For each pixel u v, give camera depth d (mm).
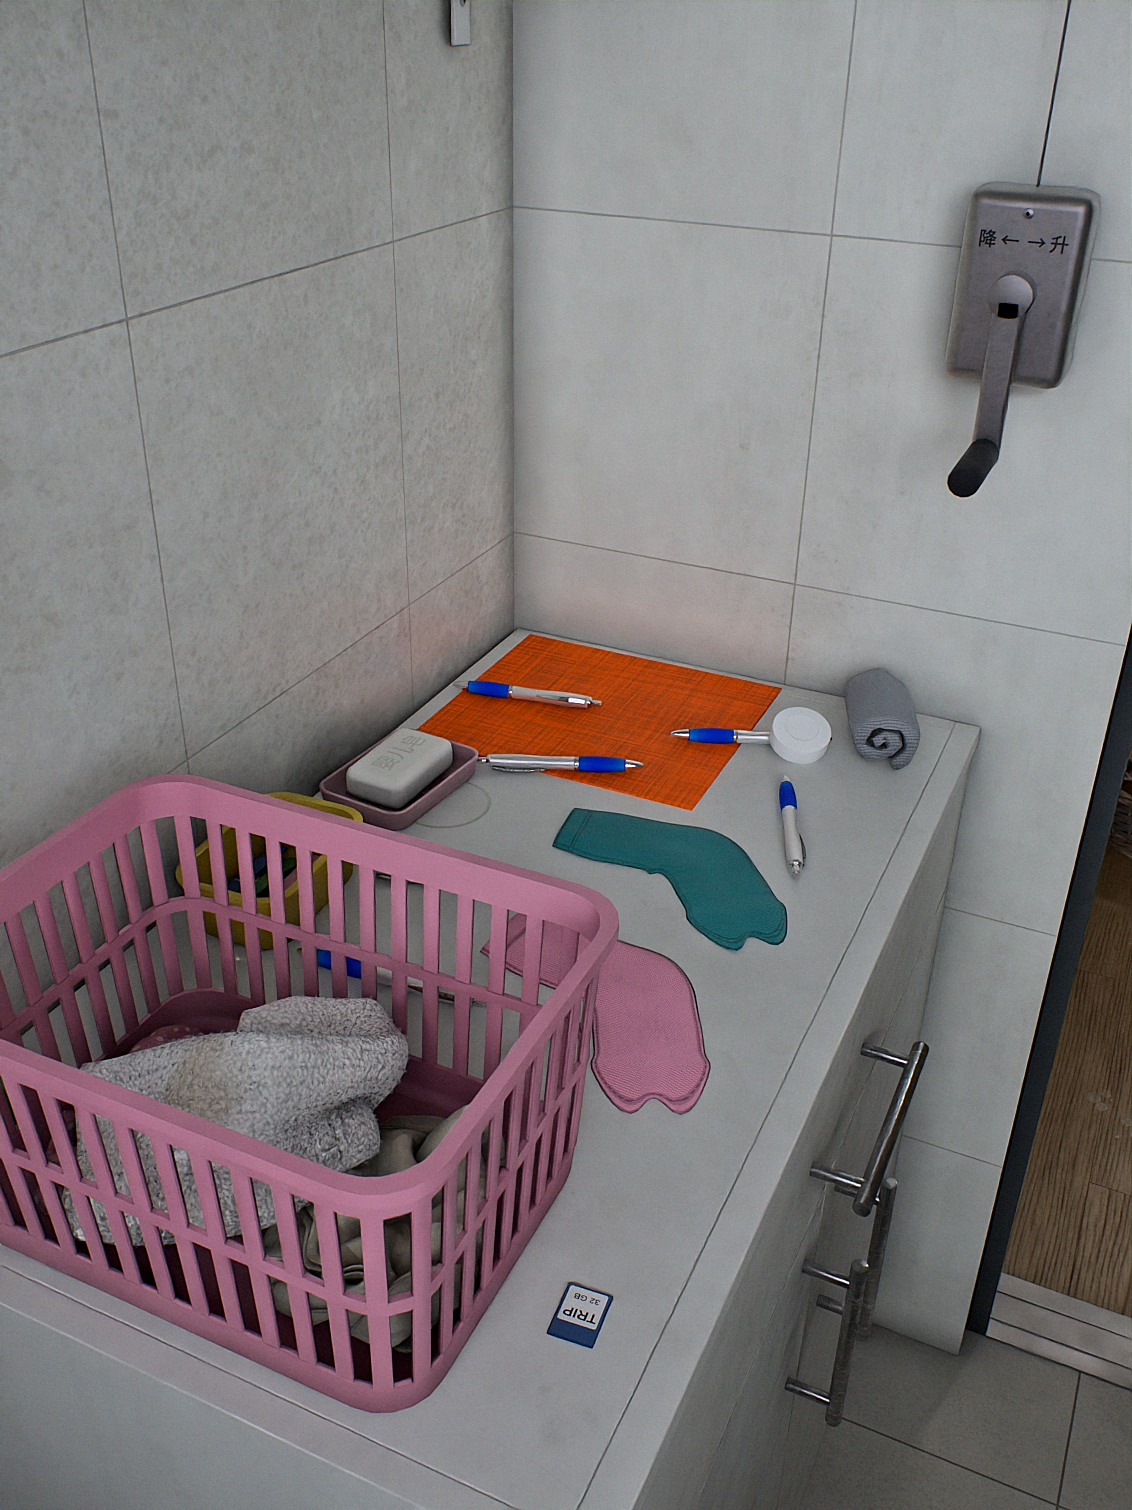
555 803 1118
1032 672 1202
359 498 1097
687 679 1310
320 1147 707
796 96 1078
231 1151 564
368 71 982
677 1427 680
